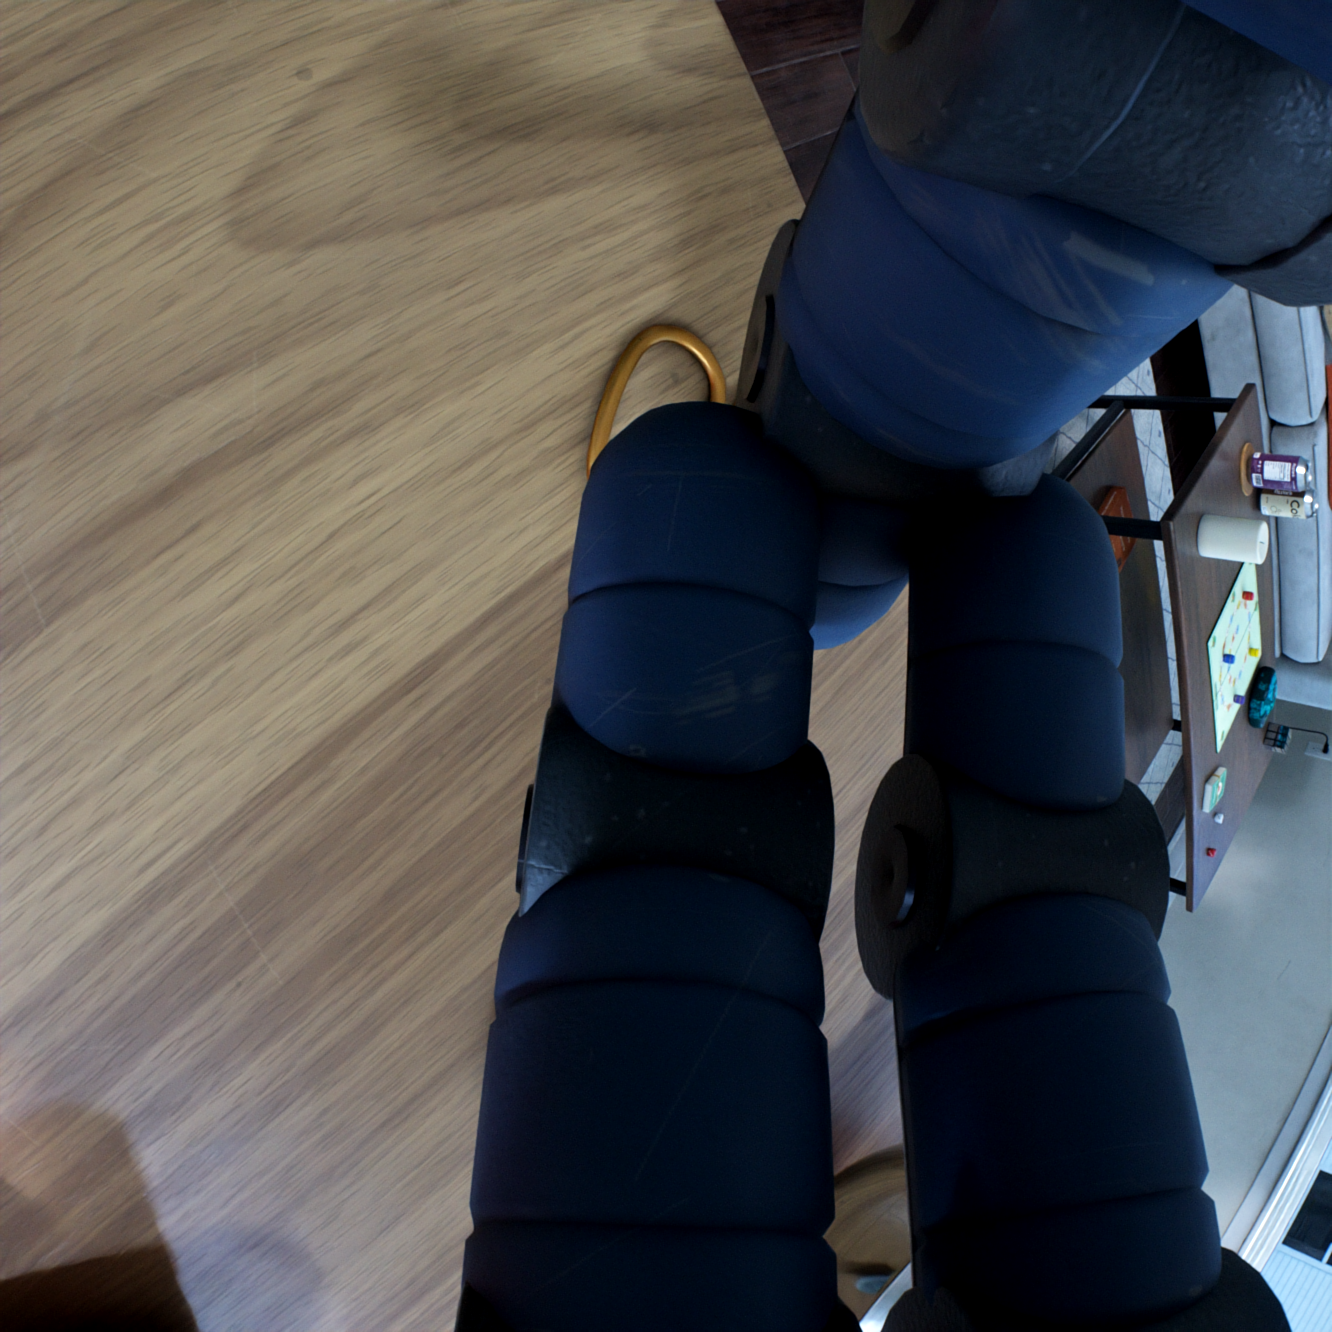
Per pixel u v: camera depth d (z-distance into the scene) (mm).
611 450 53
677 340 195
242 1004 159
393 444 162
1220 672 1419
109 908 140
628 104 176
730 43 189
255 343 141
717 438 51
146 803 143
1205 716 1410
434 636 175
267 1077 164
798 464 53
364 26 137
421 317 160
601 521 51
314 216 142
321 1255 177
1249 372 1826
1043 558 52
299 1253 173
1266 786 2646
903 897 50
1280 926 2215
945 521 56
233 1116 160
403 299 157
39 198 110
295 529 153
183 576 141
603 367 187
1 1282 125
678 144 187
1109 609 53
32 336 116
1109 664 52
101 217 118
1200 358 2212
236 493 145
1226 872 2474
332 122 139
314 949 168
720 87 190
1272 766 2696
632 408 194
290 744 159
